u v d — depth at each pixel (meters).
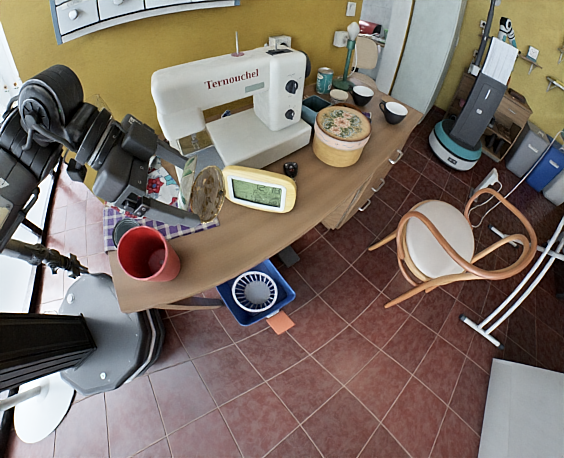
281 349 0.357
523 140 0.975
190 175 0.211
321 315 0.527
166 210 0.154
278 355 0.325
